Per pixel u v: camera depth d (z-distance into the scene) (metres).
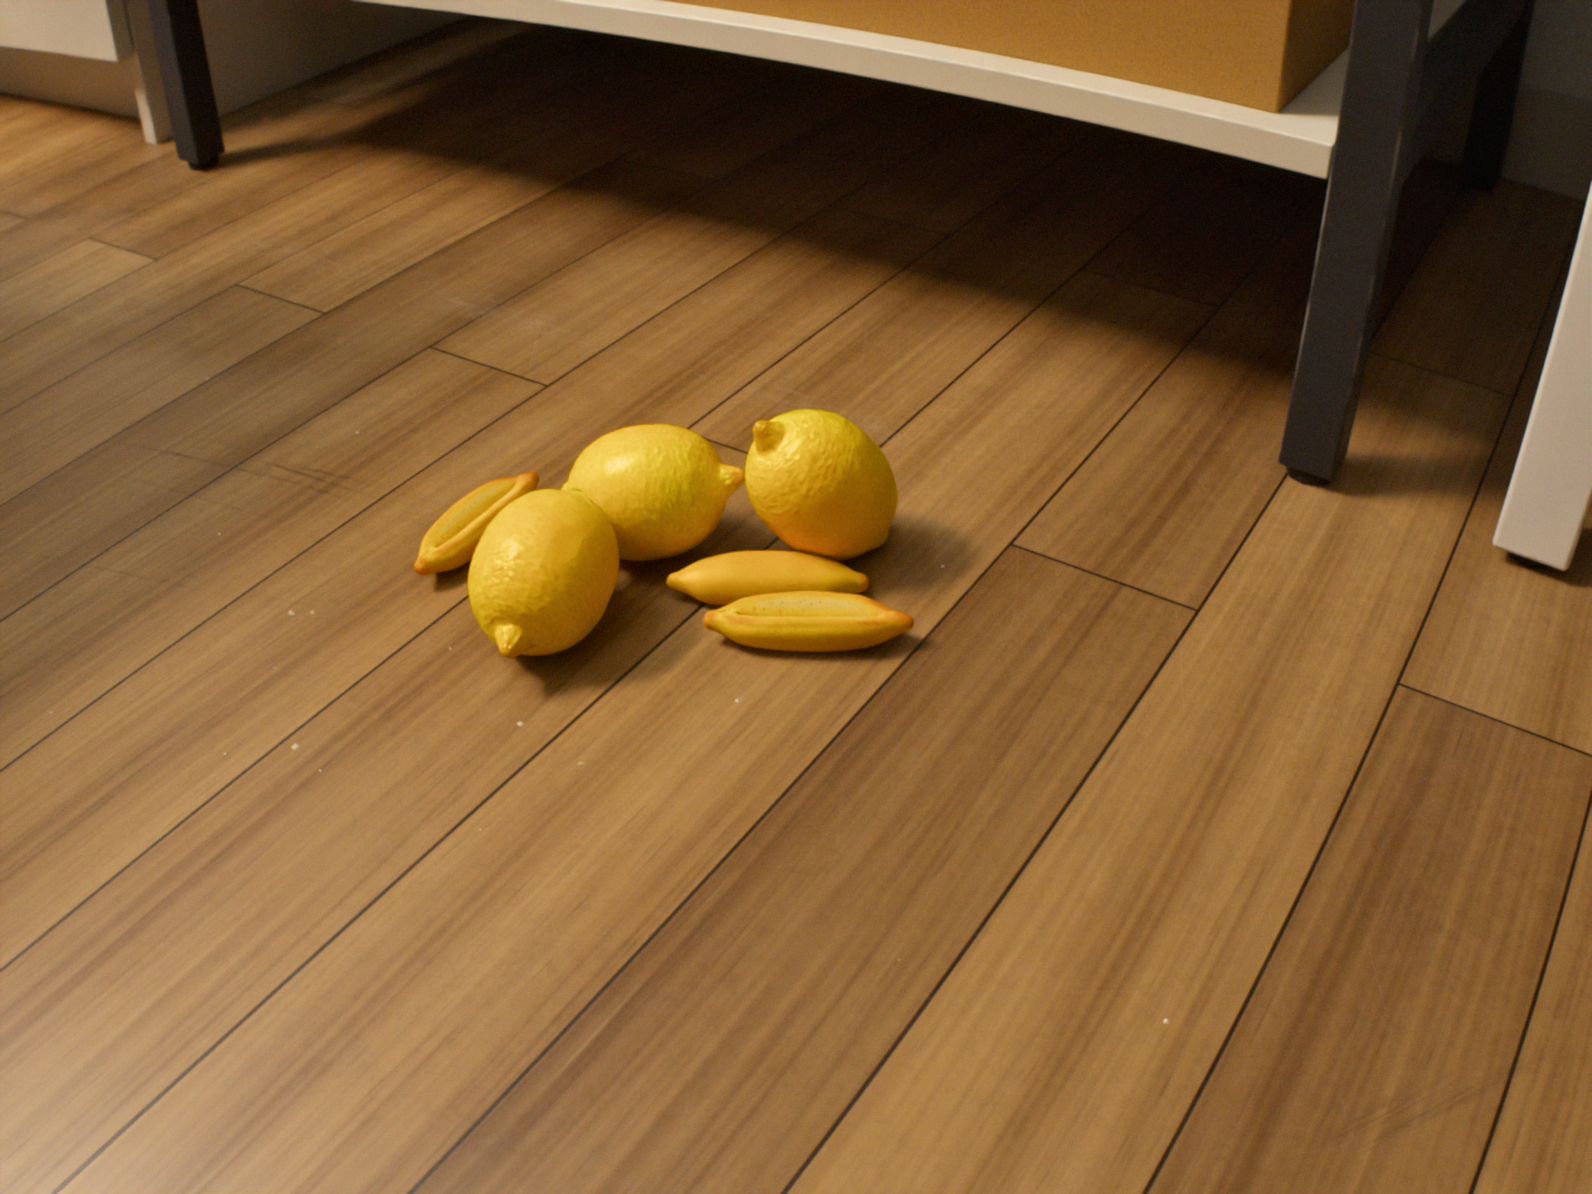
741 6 0.784
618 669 0.622
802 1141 0.441
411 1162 0.435
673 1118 0.449
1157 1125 0.441
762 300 0.890
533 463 0.751
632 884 0.527
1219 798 0.553
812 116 1.154
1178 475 0.731
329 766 0.577
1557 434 0.615
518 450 0.761
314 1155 0.436
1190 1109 0.445
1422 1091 0.443
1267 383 0.804
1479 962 0.483
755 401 0.794
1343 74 0.706
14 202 1.101
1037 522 0.700
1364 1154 0.426
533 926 0.512
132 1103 0.449
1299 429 0.705
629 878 0.530
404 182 1.070
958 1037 0.471
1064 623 0.640
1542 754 0.564
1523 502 0.642
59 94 1.305
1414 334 0.853
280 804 0.560
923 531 0.696
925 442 0.758
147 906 0.518
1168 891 0.518
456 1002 0.485
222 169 1.119
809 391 0.802
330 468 0.753
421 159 1.107
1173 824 0.544
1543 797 0.545
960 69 0.708
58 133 1.235
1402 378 0.810
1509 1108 0.434
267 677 0.621
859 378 0.812
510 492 0.699
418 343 0.860
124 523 0.719
